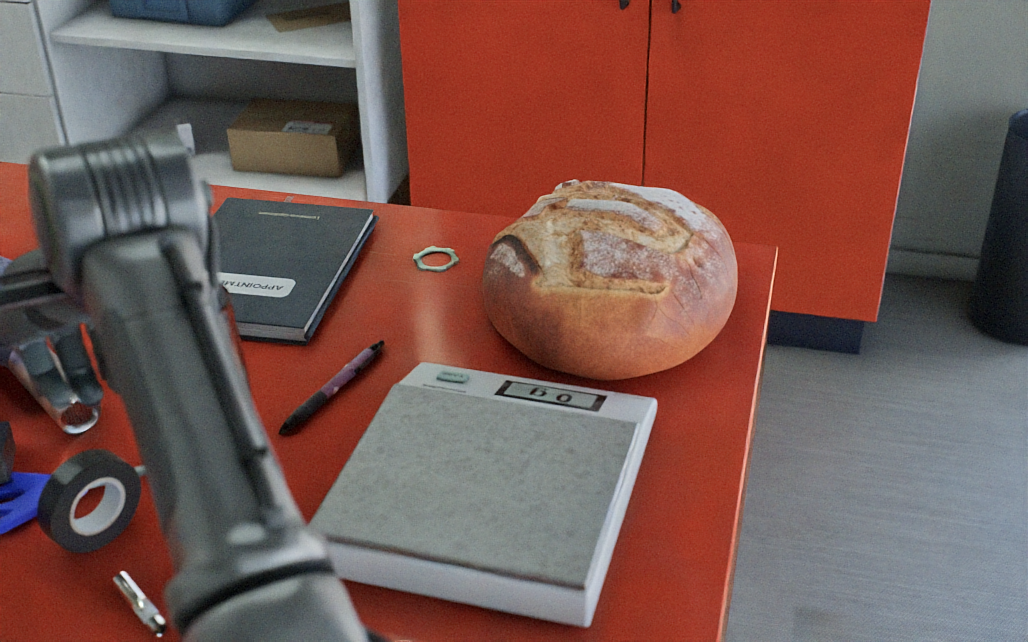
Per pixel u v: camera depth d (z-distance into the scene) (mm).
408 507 872
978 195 2767
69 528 874
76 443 1002
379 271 1214
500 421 950
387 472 903
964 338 2684
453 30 2392
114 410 1037
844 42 2227
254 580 539
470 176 2556
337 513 868
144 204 622
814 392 2533
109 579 878
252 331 1118
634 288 1027
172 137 644
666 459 978
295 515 569
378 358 1094
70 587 872
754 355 1092
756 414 1187
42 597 864
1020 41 2568
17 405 1044
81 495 872
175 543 565
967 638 1996
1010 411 2475
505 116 2464
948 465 2343
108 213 614
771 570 2124
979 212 2788
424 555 836
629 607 851
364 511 869
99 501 945
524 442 929
